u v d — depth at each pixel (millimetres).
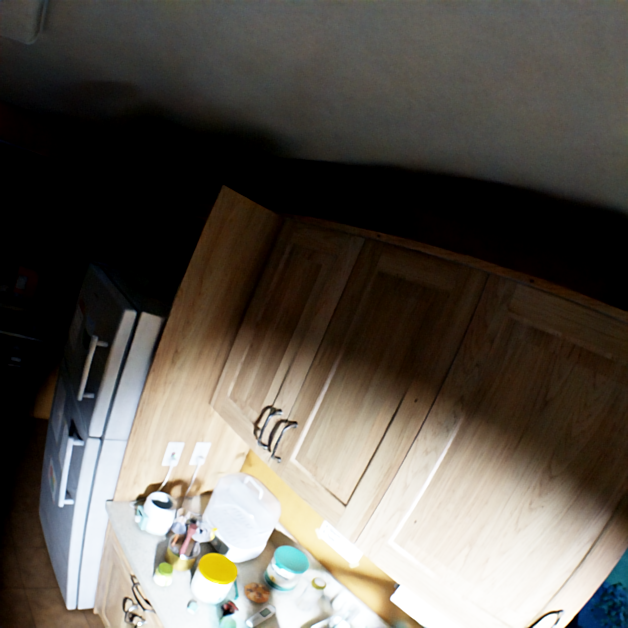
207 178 2395
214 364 1307
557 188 669
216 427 1422
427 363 813
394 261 931
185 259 1727
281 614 992
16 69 1006
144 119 1445
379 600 1024
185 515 1068
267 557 1272
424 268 867
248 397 1203
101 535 1224
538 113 478
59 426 1401
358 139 953
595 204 623
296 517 1348
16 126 1780
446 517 694
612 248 742
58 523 1297
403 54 512
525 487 599
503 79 448
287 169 1520
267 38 603
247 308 1307
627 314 519
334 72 659
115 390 1107
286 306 1171
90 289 1380
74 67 955
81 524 1143
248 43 641
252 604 995
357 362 946
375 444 864
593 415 540
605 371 542
